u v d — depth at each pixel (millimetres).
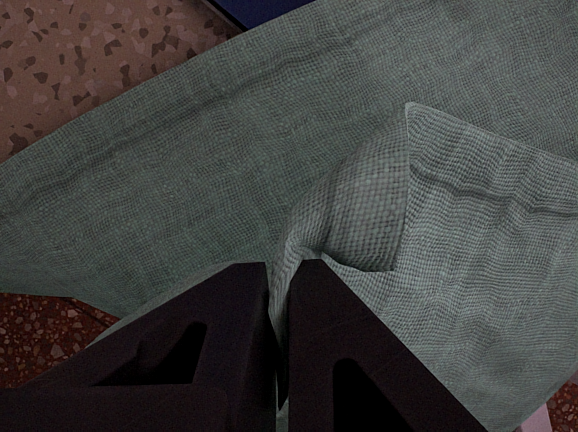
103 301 241
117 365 102
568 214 179
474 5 228
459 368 186
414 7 227
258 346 113
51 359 1110
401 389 112
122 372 102
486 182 162
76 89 234
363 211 124
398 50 227
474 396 197
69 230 230
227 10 226
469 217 163
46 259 236
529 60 230
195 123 228
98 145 228
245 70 226
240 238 230
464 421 108
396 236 126
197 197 229
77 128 227
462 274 169
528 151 164
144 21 234
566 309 195
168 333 111
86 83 234
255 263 128
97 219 229
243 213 230
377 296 156
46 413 82
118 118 227
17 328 1106
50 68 233
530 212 173
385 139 128
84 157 228
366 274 152
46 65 233
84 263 232
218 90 227
